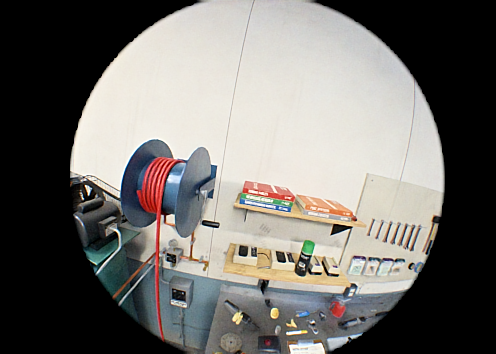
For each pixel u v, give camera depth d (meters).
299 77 0.930
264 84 0.937
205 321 1.224
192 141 0.990
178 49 0.894
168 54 0.898
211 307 1.195
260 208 0.832
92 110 0.943
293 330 0.922
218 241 1.100
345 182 1.036
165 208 0.668
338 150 1.002
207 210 1.063
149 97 0.942
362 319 0.980
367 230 1.066
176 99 0.947
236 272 0.838
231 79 0.931
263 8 0.852
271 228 1.085
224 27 0.875
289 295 1.166
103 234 0.644
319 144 0.996
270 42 0.894
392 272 1.099
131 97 0.939
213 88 0.939
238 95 0.947
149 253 1.118
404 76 0.915
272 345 0.778
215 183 1.033
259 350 0.763
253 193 0.819
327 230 1.090
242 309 1.033
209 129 0.978
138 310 1.222
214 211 1.064
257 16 0.863
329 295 1.181
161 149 0.772
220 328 0.866
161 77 0.922
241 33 0.883
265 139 0.990
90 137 0.975
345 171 1.024
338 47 0.895
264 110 0.962
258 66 0.919
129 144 0.989
